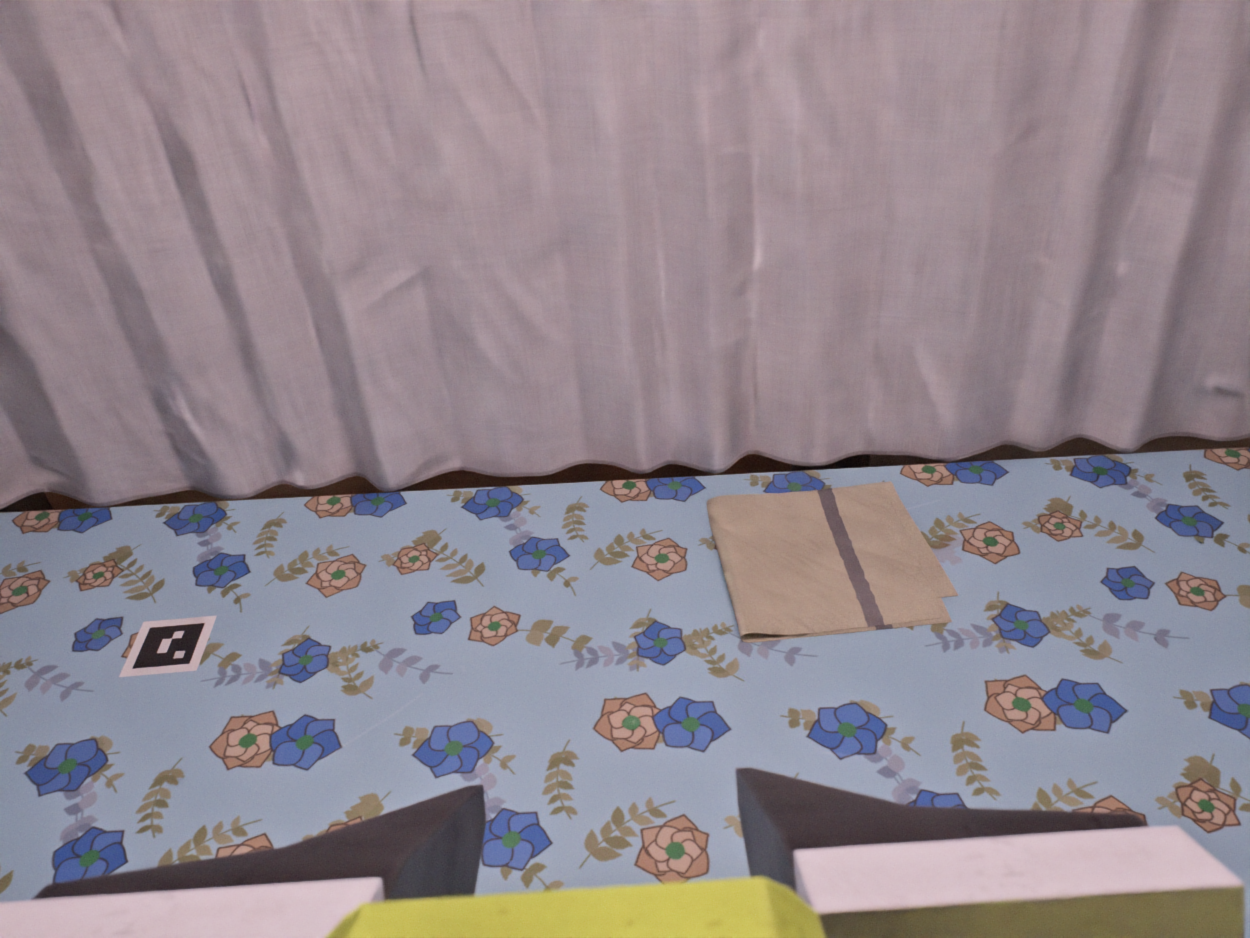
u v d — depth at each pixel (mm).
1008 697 693
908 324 832
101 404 869
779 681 715
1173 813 616
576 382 879
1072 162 755
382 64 709
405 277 810
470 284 805
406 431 890
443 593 805
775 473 903
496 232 782
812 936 69
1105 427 900
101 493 913
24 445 911
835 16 692
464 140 737
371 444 885
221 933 91
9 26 690
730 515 850
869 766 655
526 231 787
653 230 791
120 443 893
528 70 721
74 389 855
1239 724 665
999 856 96
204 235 780
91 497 916
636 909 69
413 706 716
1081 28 700
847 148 745
